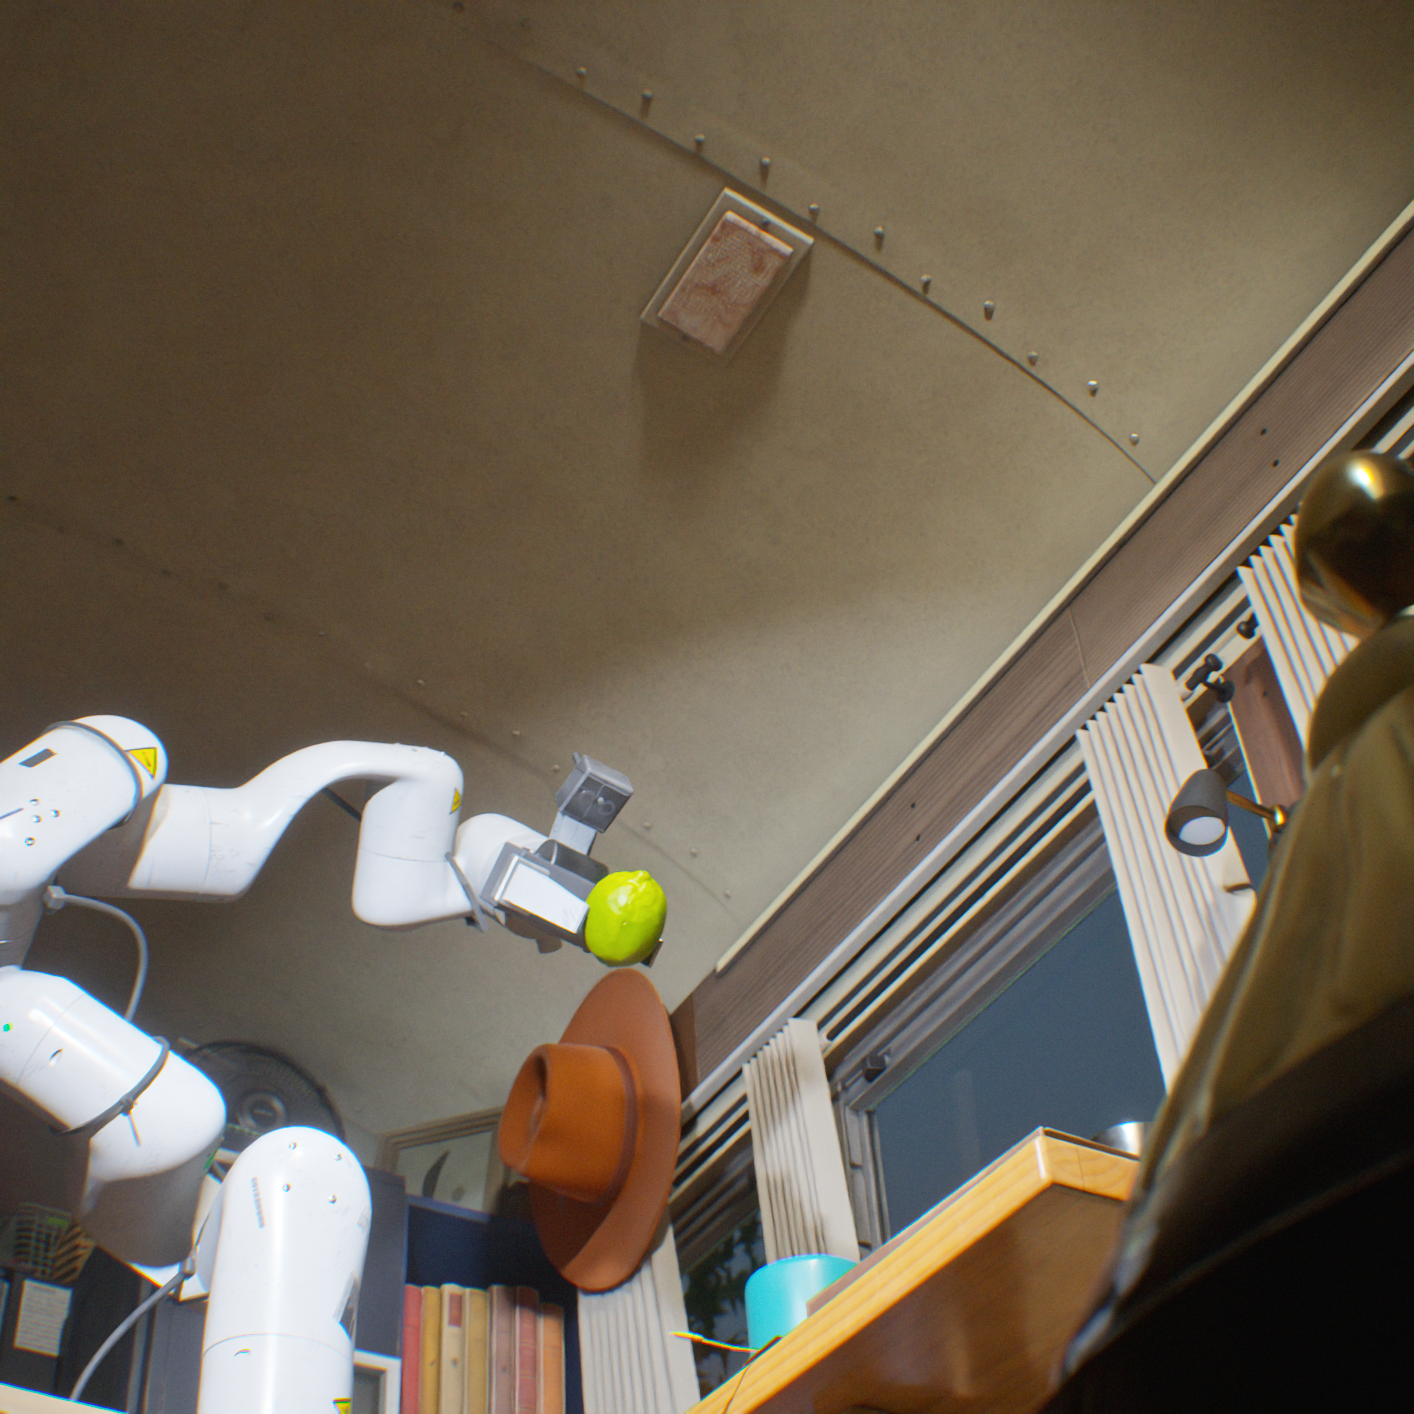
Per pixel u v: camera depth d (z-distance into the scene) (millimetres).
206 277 1974
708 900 2419
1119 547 1934
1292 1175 282
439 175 1890
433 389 2060
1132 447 1922
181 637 2317
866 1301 1037
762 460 2066
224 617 2292
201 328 2017
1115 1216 963
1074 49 1735
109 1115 1244
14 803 1275
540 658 2284
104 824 1316
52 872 1278
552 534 2170
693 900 2430
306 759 1486
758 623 2190
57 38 1779
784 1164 2087
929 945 2027
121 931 2692
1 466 2140
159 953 2716
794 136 1833
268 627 2297
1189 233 1803
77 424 2102
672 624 2219
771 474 2074
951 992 2070
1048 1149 951
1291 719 1678
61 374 2055
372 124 1854
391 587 2244
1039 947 1983
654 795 2370
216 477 2152
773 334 1972
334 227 1933
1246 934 387
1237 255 1795
